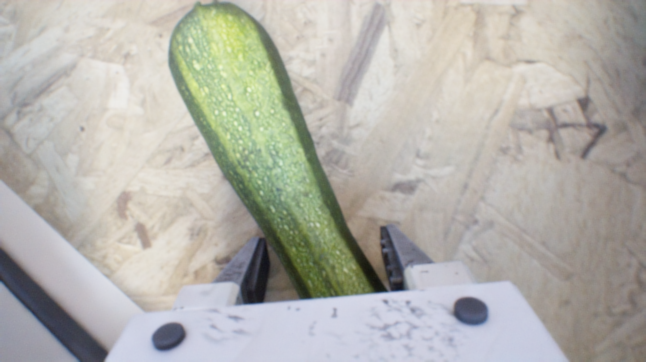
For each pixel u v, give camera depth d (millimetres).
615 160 144
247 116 125
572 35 156
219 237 155
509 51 157
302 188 126
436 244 145
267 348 71
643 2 155
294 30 170
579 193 143
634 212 140
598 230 140
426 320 73
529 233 142
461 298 74
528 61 155
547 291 138
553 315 136
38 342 124
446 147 152
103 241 159
